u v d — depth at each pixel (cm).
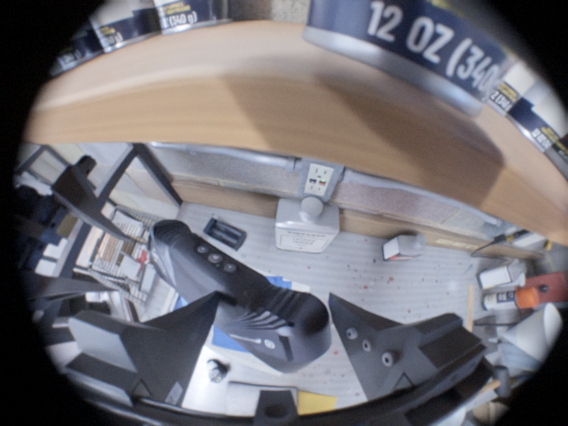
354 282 41.9
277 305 10.2
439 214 36.3
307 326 8.9
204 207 47.3
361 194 35.9
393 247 40.1
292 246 39.0
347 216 40.8
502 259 49.3
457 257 48.2
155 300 32.9
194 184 40.2
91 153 32.2
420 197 32.6
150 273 58.5
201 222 45.0
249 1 9.4
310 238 33.5
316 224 30.2
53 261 33.0
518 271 29.0
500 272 33.6
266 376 28.9
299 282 40.8
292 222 30.1
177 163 34.7
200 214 46.1
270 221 47.6
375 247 47.2
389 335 5.4
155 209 65.4
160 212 67.4
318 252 41.9
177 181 40.1
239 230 45.3
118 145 29.4
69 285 5.5
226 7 7.5
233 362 29.5
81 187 7.5
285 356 8.3
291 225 30.2
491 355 29.6
